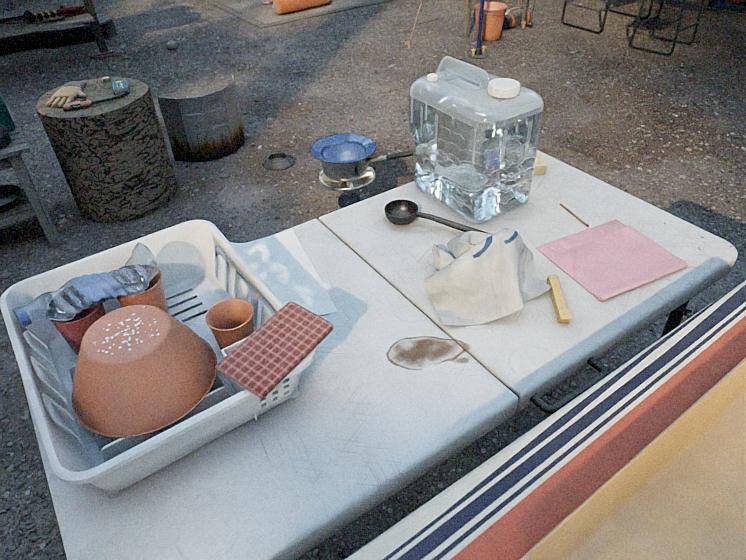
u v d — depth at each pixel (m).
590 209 1.226
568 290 1.022
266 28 5.111
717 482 0.578
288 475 0.752
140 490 0.743
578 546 0.529
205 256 1.038
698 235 1.139
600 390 0.674
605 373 0.893
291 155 3.153
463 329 0.954
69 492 0.744
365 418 0.820
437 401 0.839
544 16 5.108
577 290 1.022
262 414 0.831
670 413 0.648
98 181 2.538
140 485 0.748
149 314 0.786
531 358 0.899
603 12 5.150
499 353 0.909
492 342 0.929
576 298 1.005
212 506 0.722
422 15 5.265
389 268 1.089
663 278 1.040
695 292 1.051
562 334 0.937
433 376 0.877
